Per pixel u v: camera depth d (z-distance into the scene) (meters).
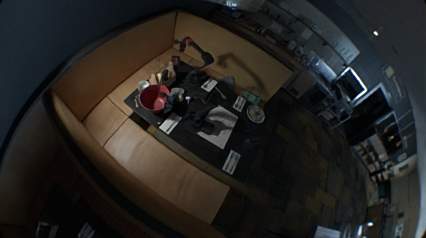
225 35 1.645
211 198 1.283
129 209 0.494
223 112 1.460
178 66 1.610
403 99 1.191
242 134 1.397
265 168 2.090
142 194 0.651
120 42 1.172
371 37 1.141
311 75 2.503
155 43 1.745
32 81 0.414
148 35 1.503
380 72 1.562
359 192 2.491
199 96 0.952
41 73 0.490
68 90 0.827
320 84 2.531
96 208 0.850
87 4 0.573
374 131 2.349
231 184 1.826
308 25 2.074
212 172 1.844
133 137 1.348
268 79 1.808
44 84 0.536
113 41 1.076
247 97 1.895
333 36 1.987
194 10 2.130
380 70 1.537
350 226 1.783
